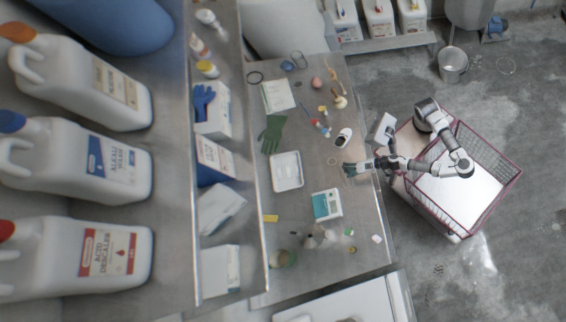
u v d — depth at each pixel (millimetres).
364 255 1491
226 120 1122
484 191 2124
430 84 2945
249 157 1122
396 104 2798
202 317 1004
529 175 2803
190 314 928
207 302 947
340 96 1708
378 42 2696
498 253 2495
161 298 667
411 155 1759
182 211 733
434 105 1643
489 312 2323
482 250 2479
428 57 3054
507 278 2438
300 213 1503
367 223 1546
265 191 1508
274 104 1669
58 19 708
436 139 1829
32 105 671
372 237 1521
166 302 666
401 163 1516
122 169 667
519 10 3538
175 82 838
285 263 1410
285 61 1733
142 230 676
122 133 768
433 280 2327
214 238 1010
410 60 2999
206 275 914
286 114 1666
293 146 1612
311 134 1654
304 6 1735
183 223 724
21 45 596
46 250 497
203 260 926
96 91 652
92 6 698
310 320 1385
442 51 2818
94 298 645
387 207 2455
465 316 2282
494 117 2952
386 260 1502
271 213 1478
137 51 829
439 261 2385
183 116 810
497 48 3269
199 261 715
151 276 677
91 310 638
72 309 633
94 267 561
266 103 1663
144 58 845
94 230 573
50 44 606
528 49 3350
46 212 646
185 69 856
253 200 1073
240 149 1126
